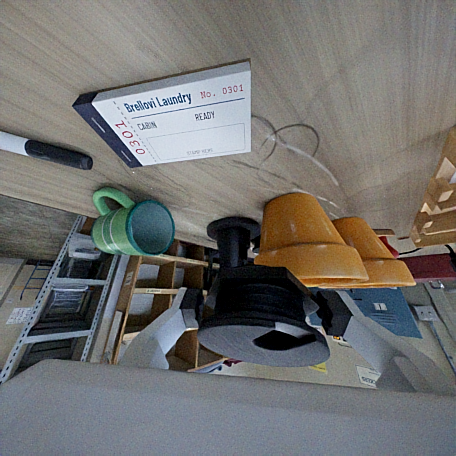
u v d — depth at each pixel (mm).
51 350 2298
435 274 557
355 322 75
